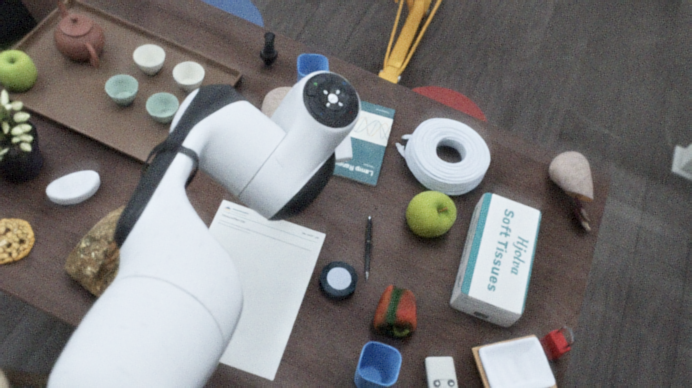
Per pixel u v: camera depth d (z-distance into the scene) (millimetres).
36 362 1702
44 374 1559
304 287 1125
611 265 2116
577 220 1285
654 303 2060
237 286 529
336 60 1430
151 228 528
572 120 2445
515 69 2552
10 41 1323
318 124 663
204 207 1184
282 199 681
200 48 1394
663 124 2501
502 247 1142
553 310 1168
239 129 670
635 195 2290
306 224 1194
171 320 458
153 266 494
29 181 1163
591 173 1356
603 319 2004
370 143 1307
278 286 1119
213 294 496
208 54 1387
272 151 677
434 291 1156
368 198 1244
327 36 2507
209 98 664
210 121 658
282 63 1403
